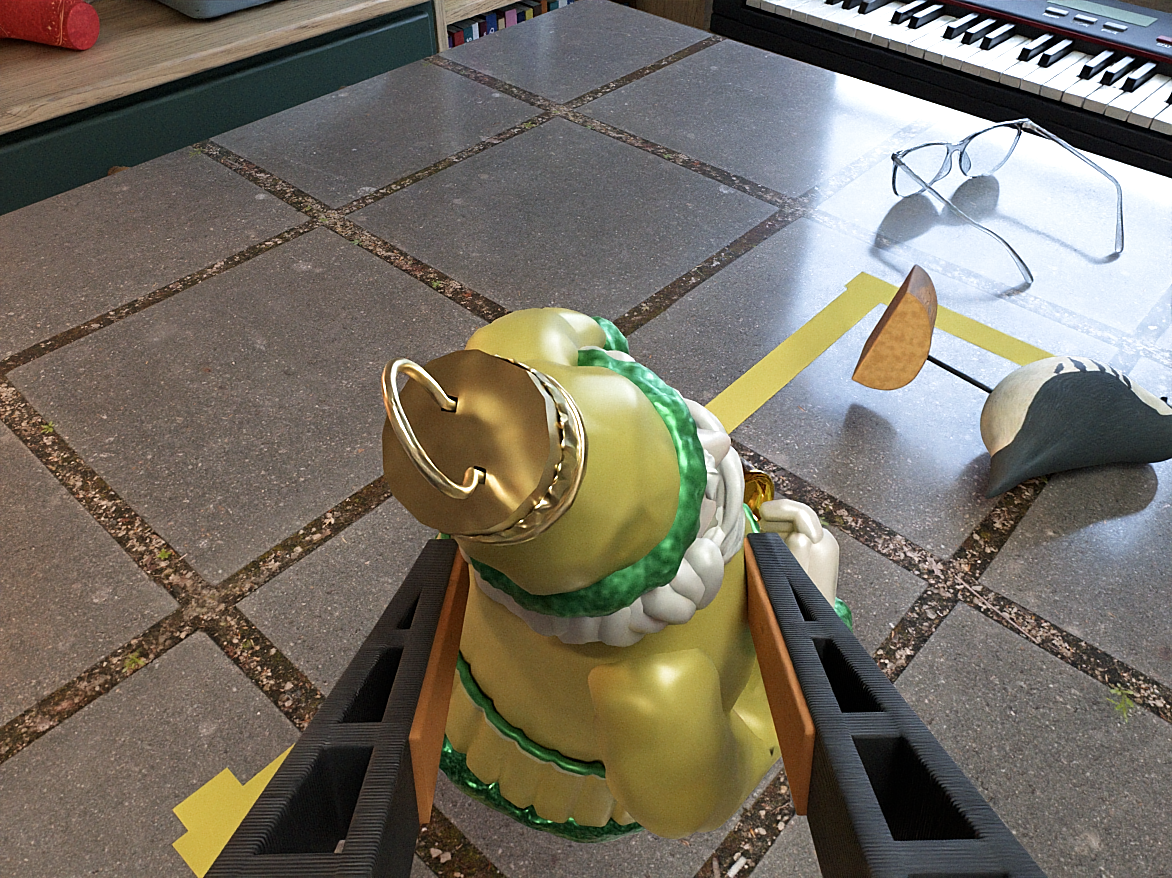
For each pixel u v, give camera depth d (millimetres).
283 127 796
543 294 619
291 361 566
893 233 677
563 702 115
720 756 108
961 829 75
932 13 1141
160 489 488
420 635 100
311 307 607
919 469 502
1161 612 435
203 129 1076
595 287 625
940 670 411
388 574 448
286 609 433
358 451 510
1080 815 364
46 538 464
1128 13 1109
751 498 165
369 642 99
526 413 61
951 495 488
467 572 121
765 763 131
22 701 398
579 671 107
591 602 79
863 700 91
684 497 77
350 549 459
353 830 74
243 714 394
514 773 163
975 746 385
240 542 462
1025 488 492
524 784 165
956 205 707
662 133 792
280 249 657
